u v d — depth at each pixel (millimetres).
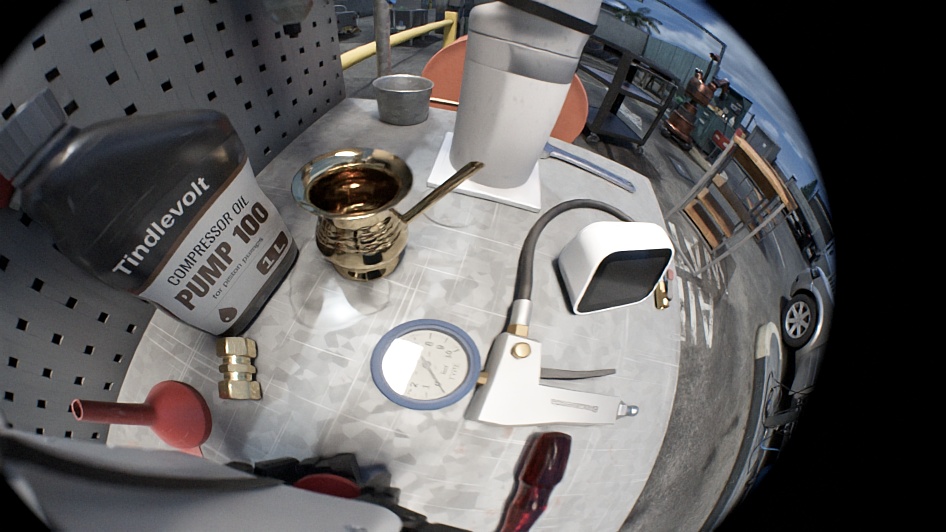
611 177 291
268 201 177
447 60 387
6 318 60
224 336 195
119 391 177
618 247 162
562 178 296
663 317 201
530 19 94
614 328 202
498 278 232
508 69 146
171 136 86
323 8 215
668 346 184
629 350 189
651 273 183
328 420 179
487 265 238
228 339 183
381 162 169
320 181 171
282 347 207
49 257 99
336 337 211
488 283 230
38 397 77
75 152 51
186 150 97
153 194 92
